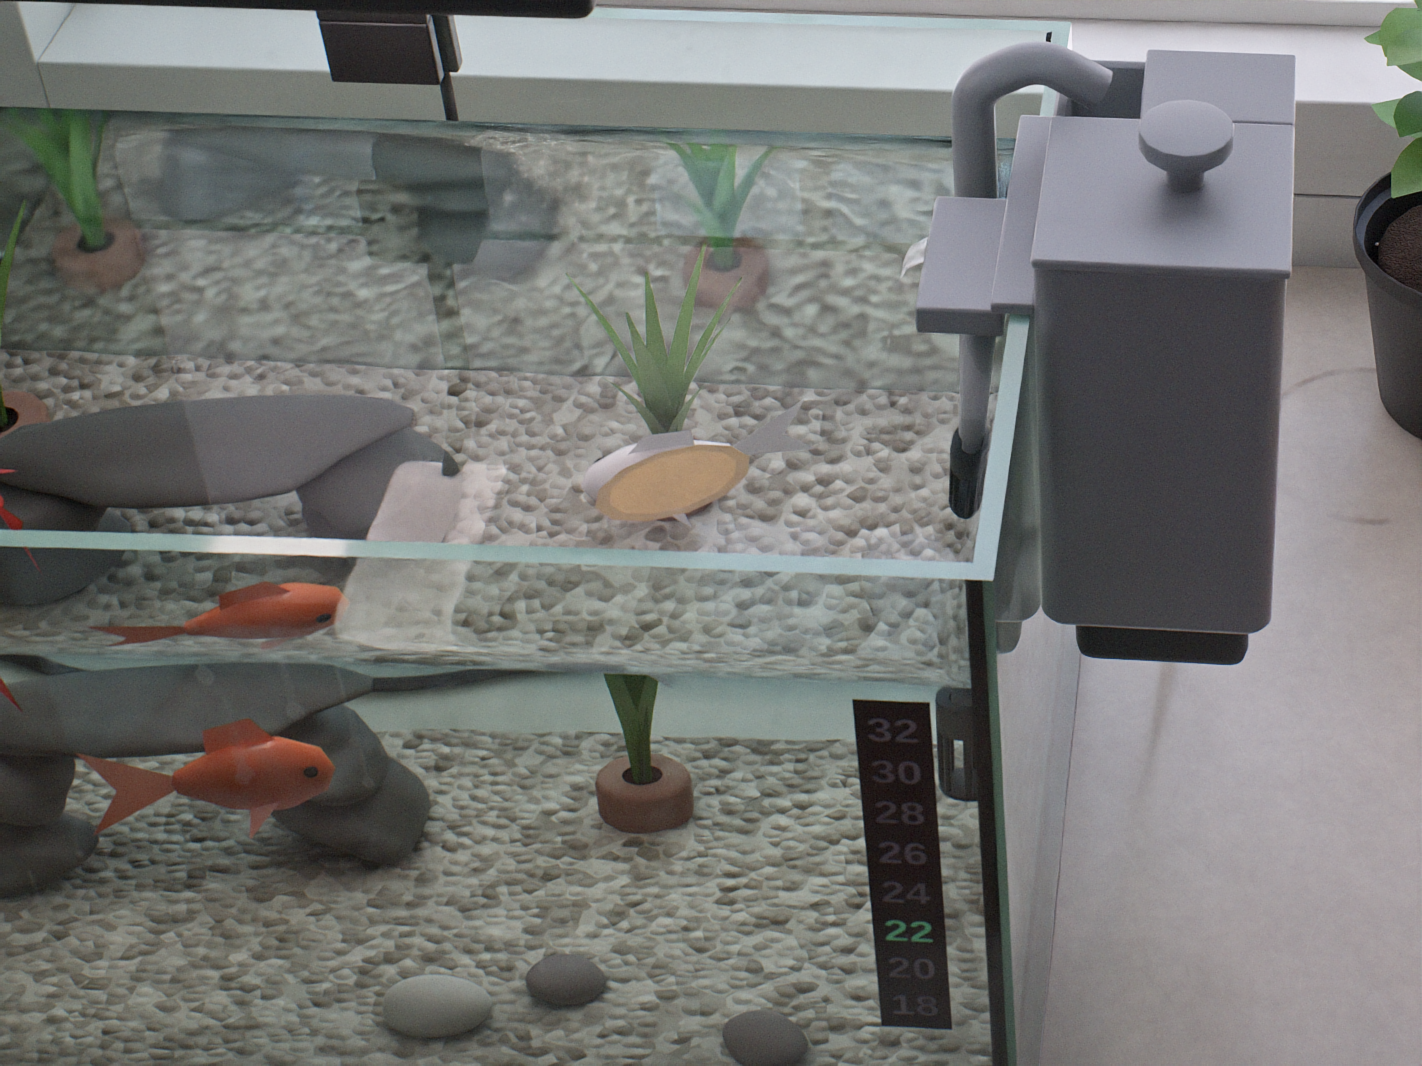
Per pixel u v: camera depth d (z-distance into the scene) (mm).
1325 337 1045
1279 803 867
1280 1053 796
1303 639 922
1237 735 889
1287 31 1077
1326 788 872
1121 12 1083
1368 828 859
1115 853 853
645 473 707
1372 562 950
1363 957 821
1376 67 1056
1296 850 853
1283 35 1075
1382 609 932
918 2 1087
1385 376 996
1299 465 989
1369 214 992
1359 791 871
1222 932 829
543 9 647
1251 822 861
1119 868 848
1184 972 818
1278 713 896
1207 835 858
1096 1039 800
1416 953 822
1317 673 910
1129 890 842
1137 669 912
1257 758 882
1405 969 818
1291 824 861
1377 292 969
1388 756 882
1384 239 987
